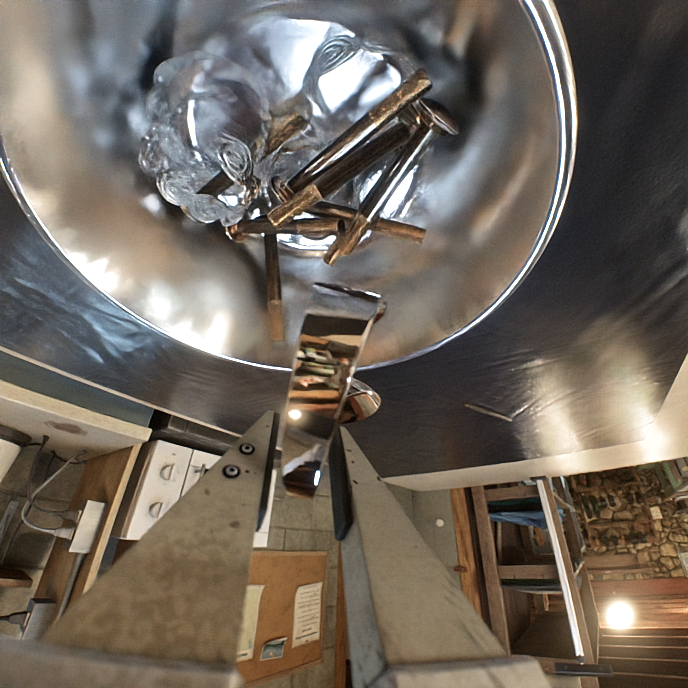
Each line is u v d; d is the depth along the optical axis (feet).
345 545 0.203
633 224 0.758
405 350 0.719
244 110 0.578
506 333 1.187
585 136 0.592
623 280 0.928
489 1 0.253
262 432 0.249
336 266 0.858
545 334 1.186
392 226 0.621
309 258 0.869
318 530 6.010
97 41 0.331
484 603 4.368
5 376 1.835
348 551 0.196
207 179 0.639
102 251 0.531
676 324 1.107
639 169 0.637
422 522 5.511
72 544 2.065
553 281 0.947
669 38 0.438
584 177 0.666
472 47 0.336
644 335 1.174
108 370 1.536
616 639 8.616
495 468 3.298
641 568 14.256
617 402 1.753
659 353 1.286
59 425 2.153
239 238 0.766
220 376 1.550
